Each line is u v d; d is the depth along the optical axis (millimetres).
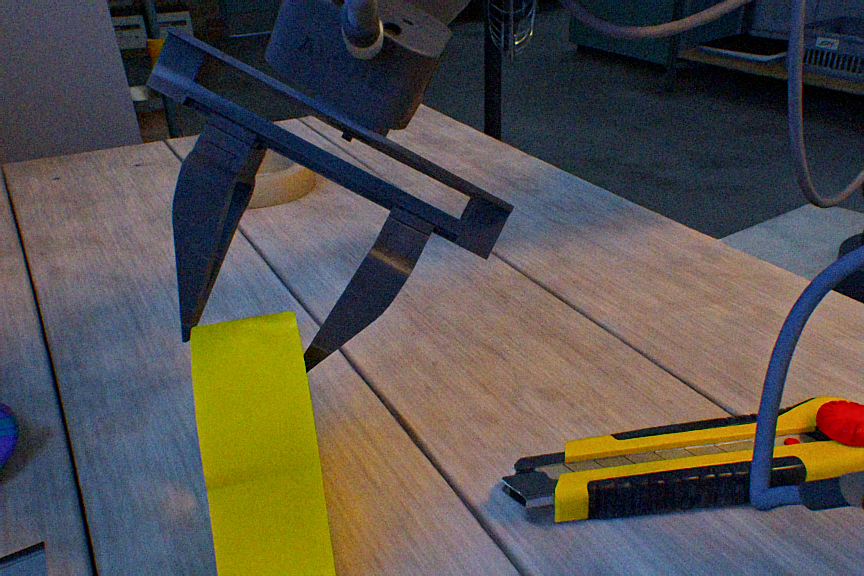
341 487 376
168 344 496
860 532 345
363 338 492
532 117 3891
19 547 356
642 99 4063
